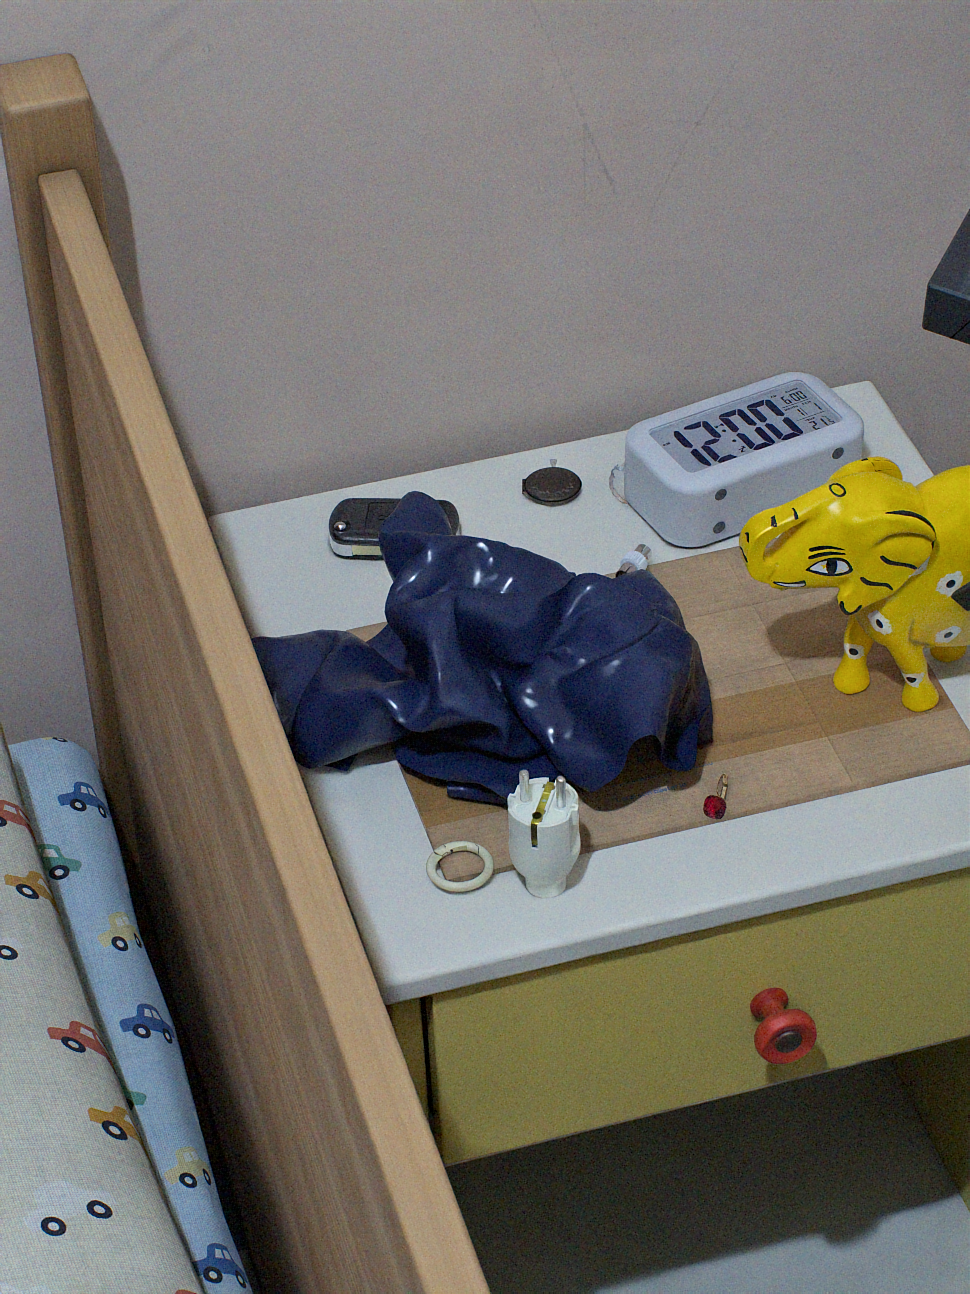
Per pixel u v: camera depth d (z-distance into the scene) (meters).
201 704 1.413
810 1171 2.079
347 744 1.690
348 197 1.805
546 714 1.670
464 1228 1.121
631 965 1.648
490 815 1.680
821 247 1.921
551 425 1.948
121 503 1.584
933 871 1.660
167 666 1.530
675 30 1.797
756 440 1.854
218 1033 1.686
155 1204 1.509
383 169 1.800
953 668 1.762
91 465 1.708
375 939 1.620
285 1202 1.522
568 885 1.644
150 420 1.491
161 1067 1.693
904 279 1.955
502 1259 2.034
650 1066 1.702
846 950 1.689
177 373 1.846
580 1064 1.685
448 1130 1.688
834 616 1.793
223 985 1.598
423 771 1.688
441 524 1.757
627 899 1.635
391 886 1.649
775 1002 1.688
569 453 1.924
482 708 1.654
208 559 1.411
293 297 1.836
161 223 1.781
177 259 1.798
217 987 1.634
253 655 1.360
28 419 1.837
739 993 1.686
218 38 1.719
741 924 1.653
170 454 1.471
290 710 1.720
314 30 1.732
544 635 1.688
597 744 1.655
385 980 1.599
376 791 1.704
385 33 1.746
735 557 1.836
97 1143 1.517
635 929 1.623
